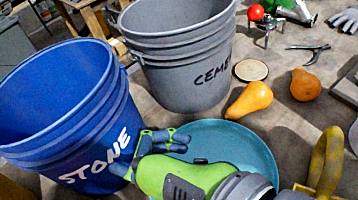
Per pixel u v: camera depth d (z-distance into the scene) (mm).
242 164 381
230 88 531
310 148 380
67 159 265
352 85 442
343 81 456
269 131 424
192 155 414
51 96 428
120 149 339
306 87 417
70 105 470
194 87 424
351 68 496
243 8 829
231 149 406
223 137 429
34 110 398
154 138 264
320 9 727
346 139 374
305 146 385
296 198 130
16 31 1363
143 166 192
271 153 360
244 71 551
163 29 549
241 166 379
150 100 557
